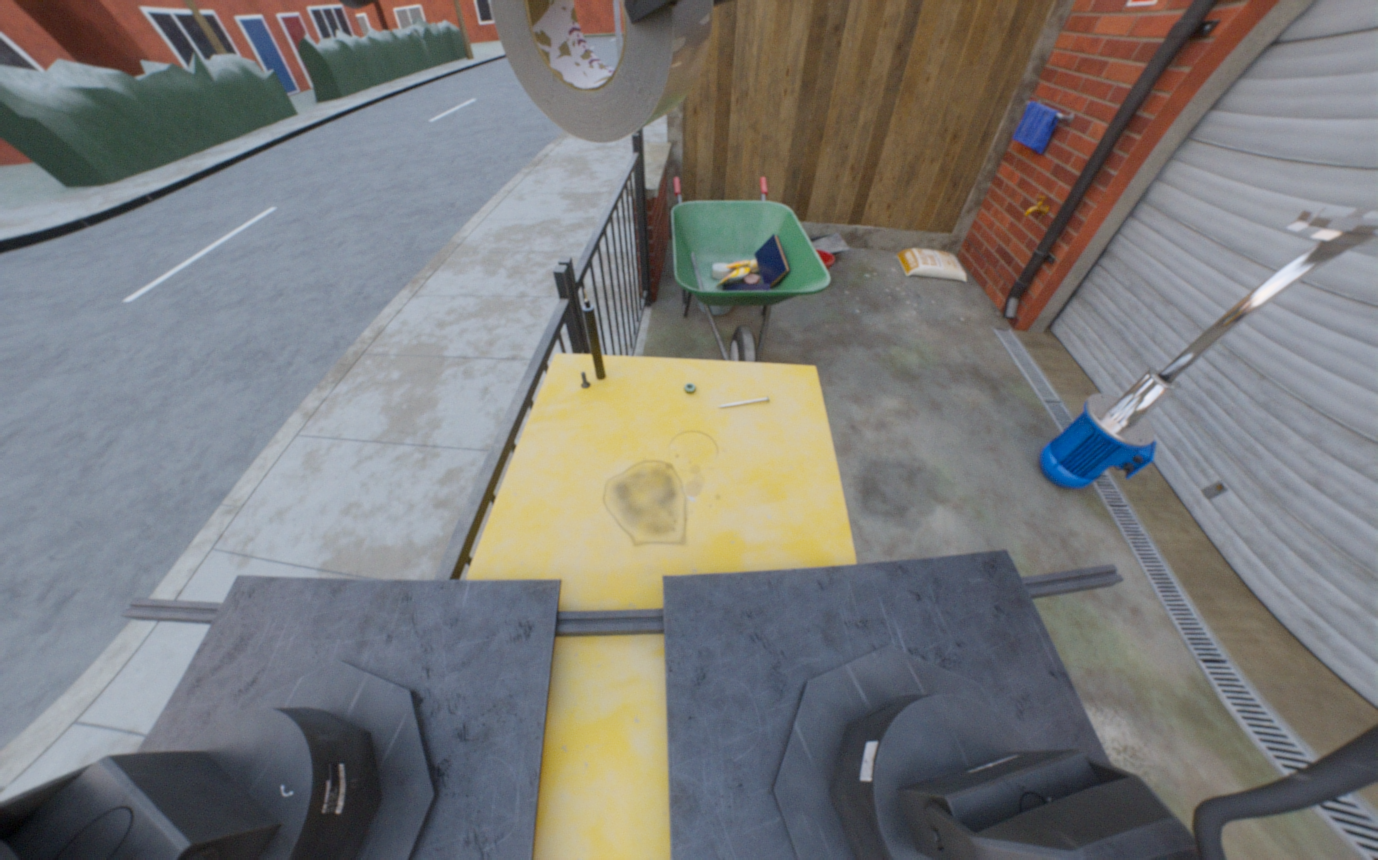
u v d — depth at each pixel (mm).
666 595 379
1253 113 1217
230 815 187
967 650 336
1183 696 1007
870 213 2654
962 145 2252
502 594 380
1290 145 1137
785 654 343
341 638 349
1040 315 2113
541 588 384
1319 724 958
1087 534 1373
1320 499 1056
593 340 553
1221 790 873
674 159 2513
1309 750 923
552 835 280
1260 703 987
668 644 351
